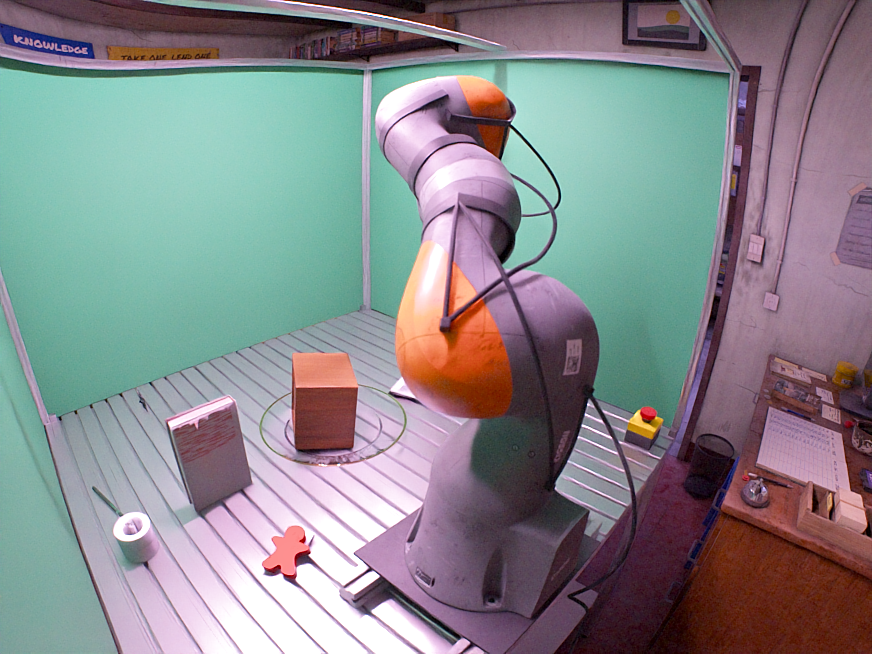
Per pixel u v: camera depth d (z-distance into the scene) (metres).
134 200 1.054
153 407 1.125
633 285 1.094
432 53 2.723
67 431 0.986
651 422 1.050
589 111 1.027
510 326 0.491
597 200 1.092
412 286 0.547
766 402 1.504
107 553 0.683
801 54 1.464
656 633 1.320
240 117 1.199
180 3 0.558
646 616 1.520
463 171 0.610
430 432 1.102
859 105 1.404
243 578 0.691
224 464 0.843
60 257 0.945
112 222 1.026
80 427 1.026
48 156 0.852
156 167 1.070
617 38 1.952
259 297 1.448
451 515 0.607
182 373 1.298
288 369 1.348
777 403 1.496
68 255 0.960
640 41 1.860
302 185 1.435
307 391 0.942
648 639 1.423
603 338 1.192
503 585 0.616
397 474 0.964
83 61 0.827
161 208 1.121
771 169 1.684
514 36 2.322
